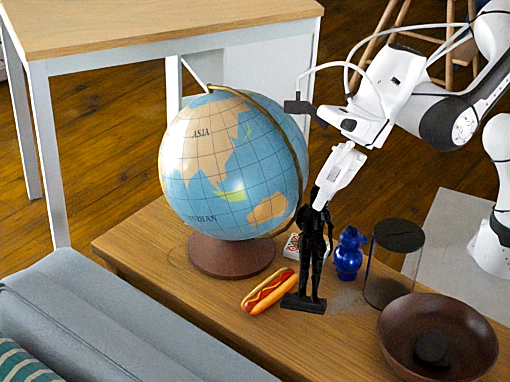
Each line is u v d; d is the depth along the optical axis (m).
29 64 2.110
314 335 1.452
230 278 1.561
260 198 1.382
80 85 3.764
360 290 1.556
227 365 1.374
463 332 1.438
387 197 3.124
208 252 1.596
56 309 1.404
